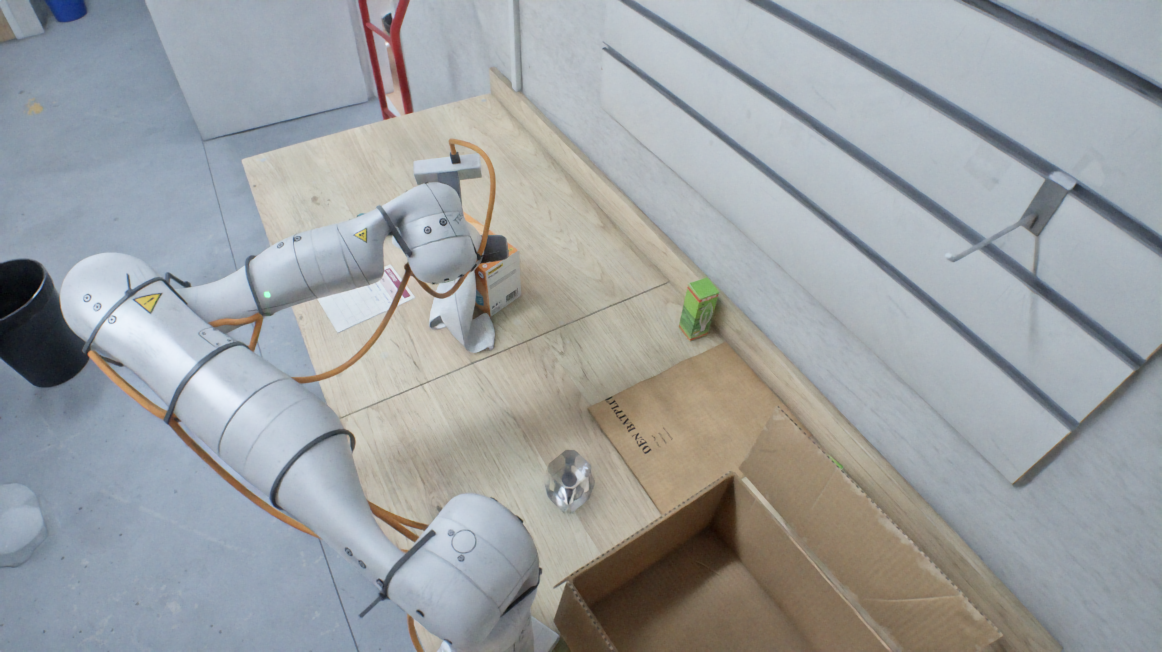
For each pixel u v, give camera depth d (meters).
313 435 0.506
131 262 0.560
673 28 0.920
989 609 0.749
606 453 0.928
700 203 1.038
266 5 2.700
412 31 2.121
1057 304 0.557
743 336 1.029
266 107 3.013
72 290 0.535
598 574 0.700
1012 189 0.556
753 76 0.798
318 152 1.420
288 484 0.489
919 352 0.723
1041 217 0.538
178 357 0.520
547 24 1.268
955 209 0.616
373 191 1.327
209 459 0.546
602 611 0.770
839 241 0.774
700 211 1.046
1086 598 0.640
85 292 0.534
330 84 3.092
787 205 0.832
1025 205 0.550
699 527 0.830
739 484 0.743
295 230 1.235
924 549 0.822
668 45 0.926
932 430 0.770
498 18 1.466
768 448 0.692
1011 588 0.734
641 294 1.151
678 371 1.027
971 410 0.684
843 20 0.649
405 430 0.940
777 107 0.782
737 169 0.895
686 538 0.829
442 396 0.984
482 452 0.920
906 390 0.786
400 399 0.977
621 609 0.773
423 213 0.630
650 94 1.013
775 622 0.766
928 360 0.715
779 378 0.983
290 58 2.910
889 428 0.837
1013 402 0.631
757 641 0.750
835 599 0.661
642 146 1.128
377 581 0.471
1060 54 0.475
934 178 0.625
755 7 0.750
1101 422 0.569
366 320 1.083
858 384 0.861
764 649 0.744
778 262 0.891
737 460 0.922
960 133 0.582
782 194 0.833
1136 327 0.496
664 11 0.903
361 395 0.978
